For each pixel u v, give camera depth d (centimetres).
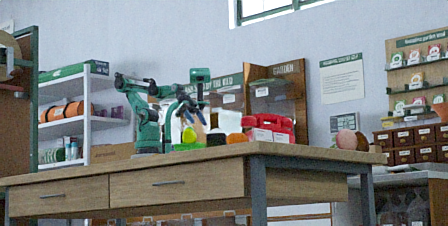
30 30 406.3
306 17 574.9
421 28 512.2
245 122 307.5
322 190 290.5
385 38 529.3
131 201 298.9
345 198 299.8
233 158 267.1
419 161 478.1
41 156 688.1
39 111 766.0
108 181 309.0
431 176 430.8
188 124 639.3
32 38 404.5
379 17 534.0
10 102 416.4
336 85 551.3
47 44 784.9
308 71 569.0
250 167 263.8
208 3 642.3
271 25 596.0
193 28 651.0
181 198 281.5
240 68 612.5
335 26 557.2
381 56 530.0
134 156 335.8
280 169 275.5
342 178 300.1
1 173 415.6
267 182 269.8
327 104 555.3
